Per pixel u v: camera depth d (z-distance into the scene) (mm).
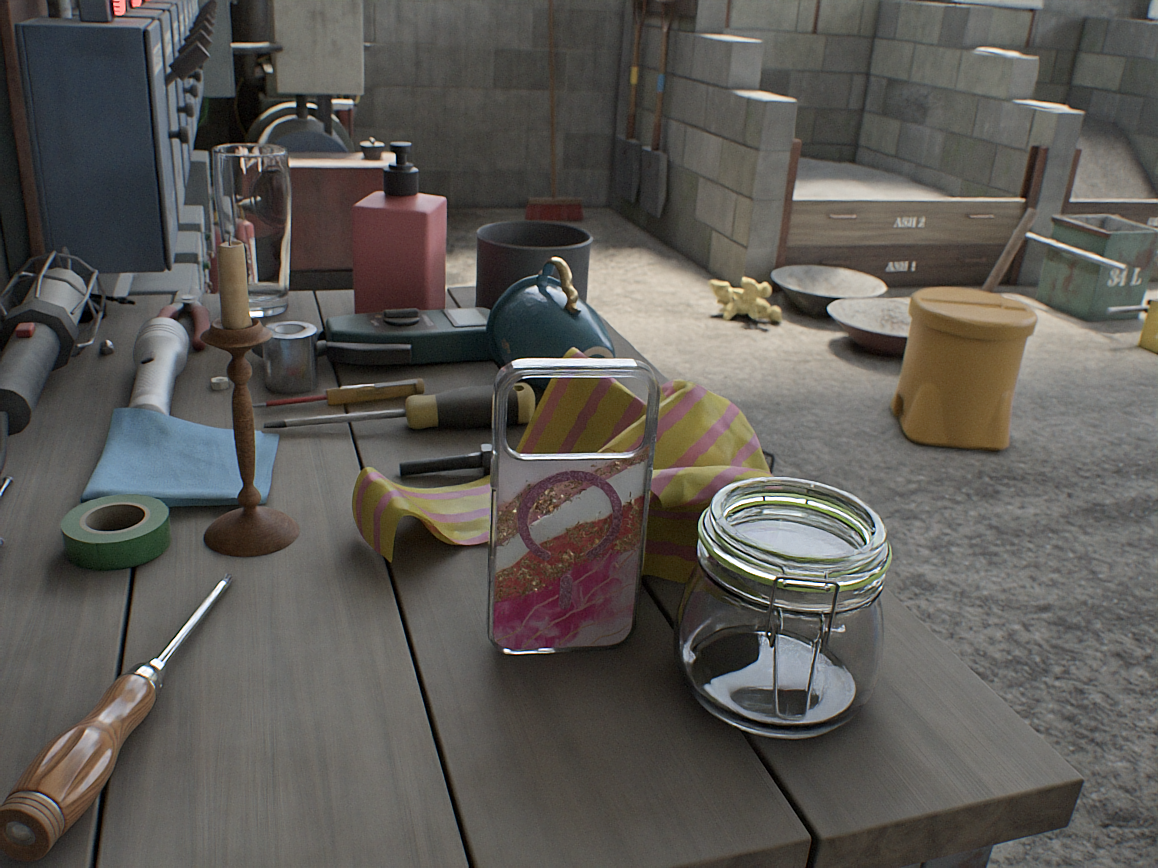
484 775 472
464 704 517
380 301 1020
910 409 3018
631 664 556
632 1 5210
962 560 2385
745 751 497
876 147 5766
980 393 2898
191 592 592
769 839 446
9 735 473
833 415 3161
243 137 4880
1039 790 482
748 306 3972
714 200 4523
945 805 469
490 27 5242
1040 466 2903
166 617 568
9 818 394
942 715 529
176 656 537
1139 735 1835
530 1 5249
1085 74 6094
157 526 619
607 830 445
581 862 428
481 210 5567
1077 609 2216
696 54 4591
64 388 852
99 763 432
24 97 1031
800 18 5540
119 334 980
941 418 2950
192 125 1958
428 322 965
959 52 5043
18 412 718
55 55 1025
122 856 414
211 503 685
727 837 446
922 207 4474
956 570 2341
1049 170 4565
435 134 5380
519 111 5462
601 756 488
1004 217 4627
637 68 5148
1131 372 3723
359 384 902
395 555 644
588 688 535
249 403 618
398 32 5120
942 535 2491
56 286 915
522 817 449
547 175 5651
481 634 573
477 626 580
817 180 5234
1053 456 2974
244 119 4848
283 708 505
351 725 497
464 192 5552
